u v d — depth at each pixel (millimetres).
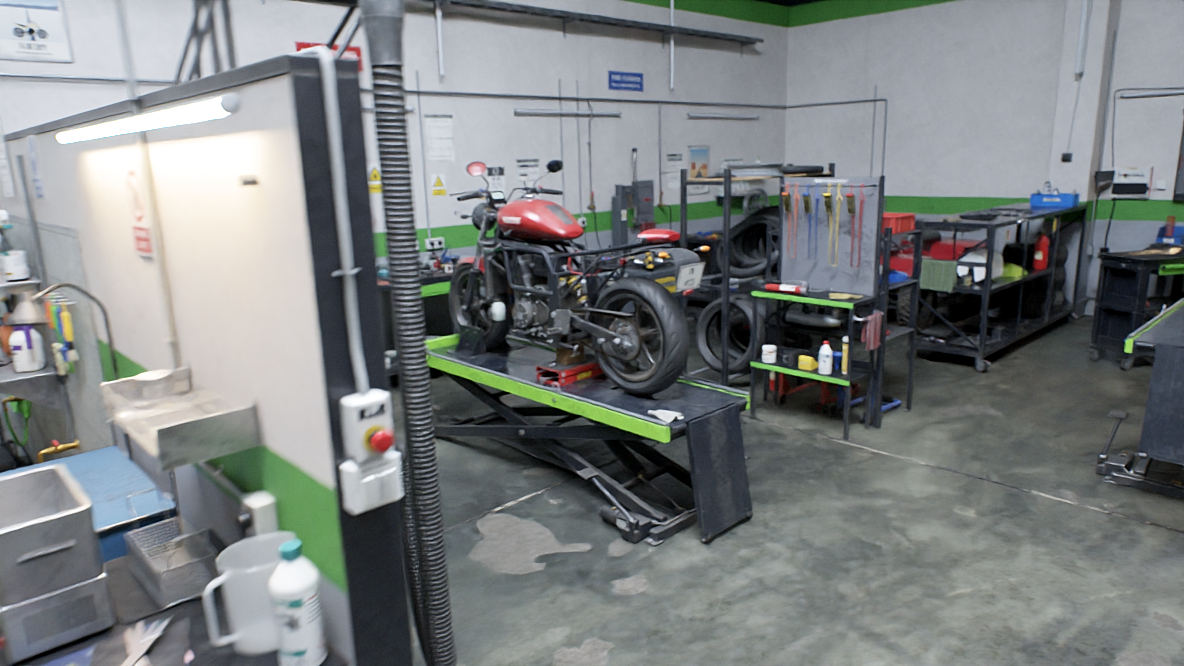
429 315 7075
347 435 1377
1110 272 6353
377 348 1409
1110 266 6310
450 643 2072
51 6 4829
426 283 6218
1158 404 3865
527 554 3621
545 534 3809
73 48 4942
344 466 1381
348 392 1382
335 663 1486
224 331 1703
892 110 9469
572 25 7733
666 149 8967
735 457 3807
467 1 6640
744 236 6494
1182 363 3795
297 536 1591
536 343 5133
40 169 2988
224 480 1848
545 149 7727
